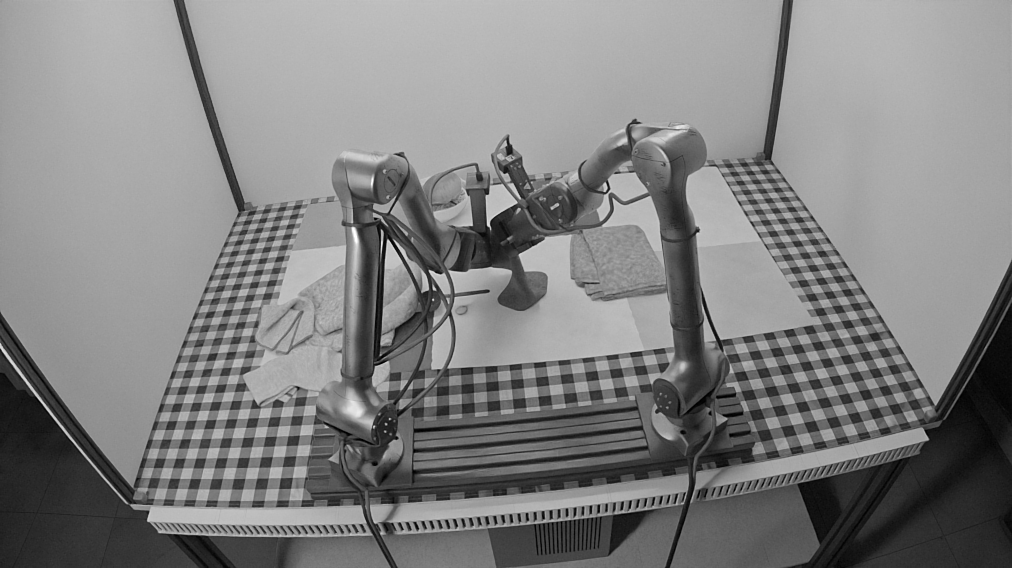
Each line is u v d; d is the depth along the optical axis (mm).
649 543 1544
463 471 955
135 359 1062
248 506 956
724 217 1482
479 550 1564
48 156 826
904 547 1633
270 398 1133
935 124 933
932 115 937
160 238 1207
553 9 1399
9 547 1751
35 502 1903
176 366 1212
